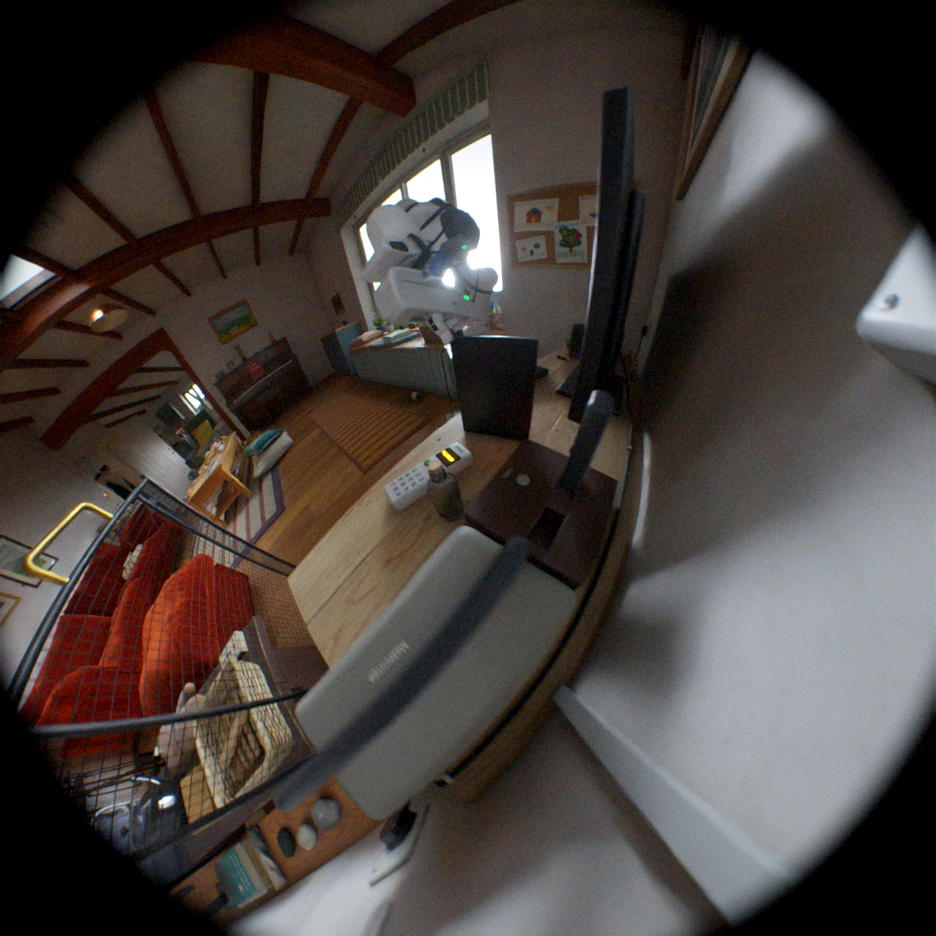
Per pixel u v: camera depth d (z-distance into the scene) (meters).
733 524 0.060
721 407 0.093
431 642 0.053
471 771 0.068
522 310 1.038
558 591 0.090
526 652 0.072
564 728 0.080
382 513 0.290
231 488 1.008
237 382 1.436
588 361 0.216
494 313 1.227
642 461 0.316
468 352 0.258
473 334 0.729
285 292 1.477
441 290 0.215
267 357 1.727
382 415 1.490
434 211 0.167
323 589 0.211
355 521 0.284
